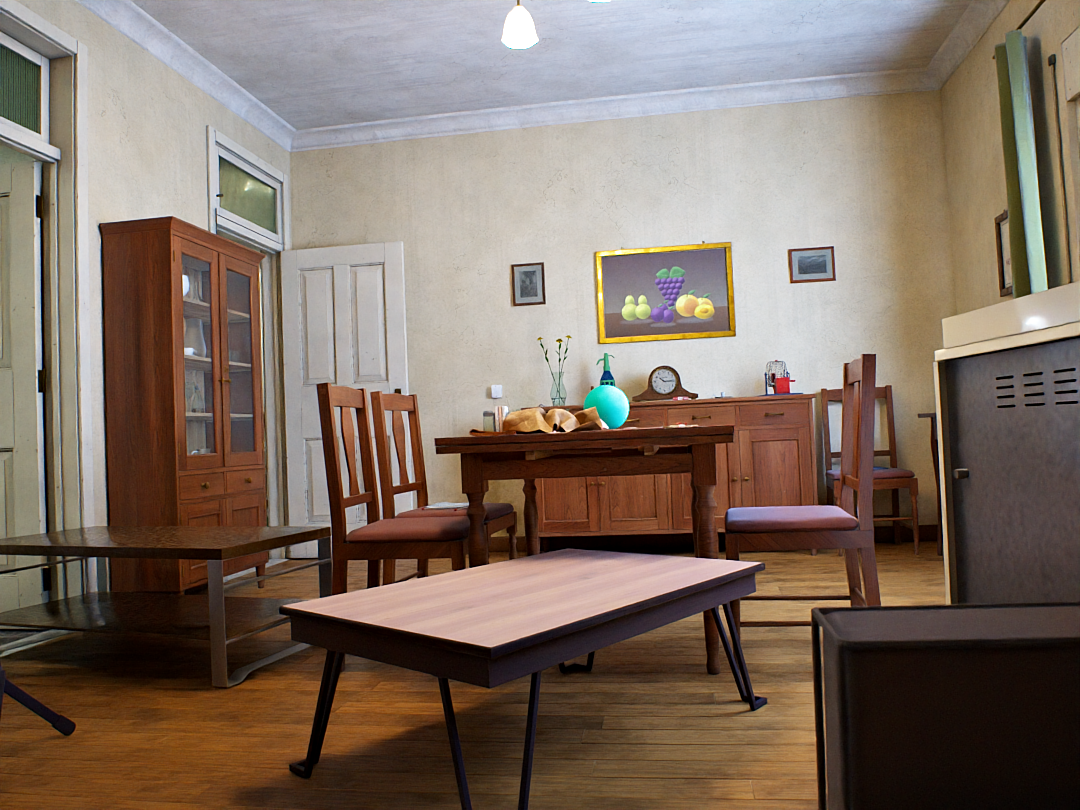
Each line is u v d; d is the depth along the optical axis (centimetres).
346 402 298.3
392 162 567.3
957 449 173.6
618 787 176.9
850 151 520.7
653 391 510.4
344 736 214.7
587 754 196.2
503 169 555.1
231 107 499.5
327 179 574.3
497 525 340.2
